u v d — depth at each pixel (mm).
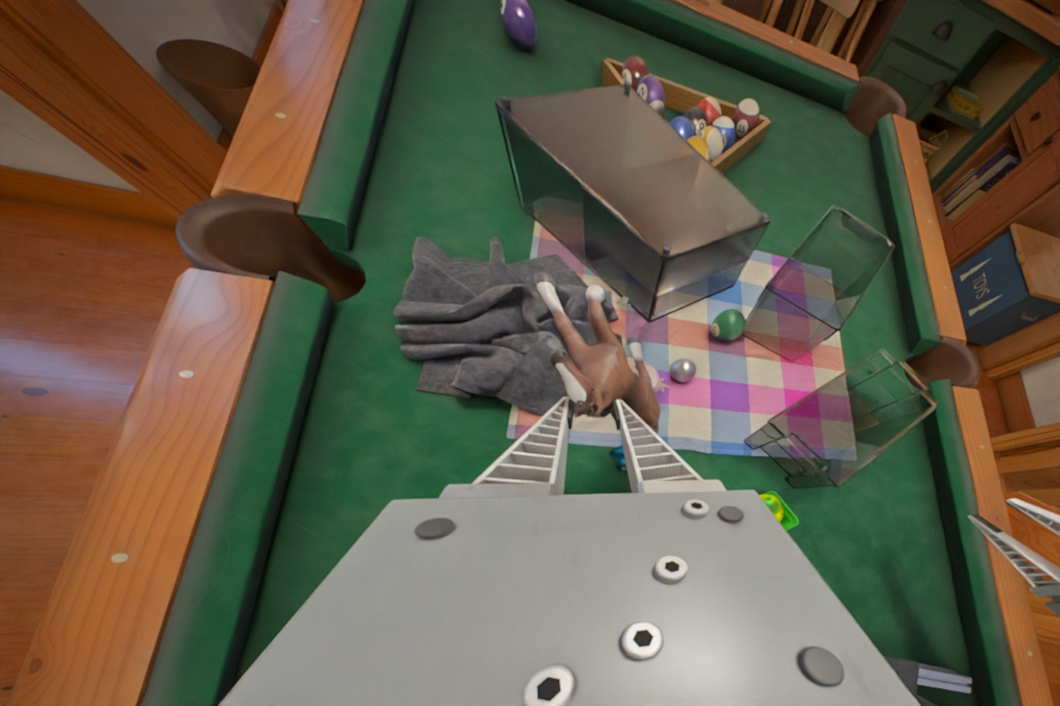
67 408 835
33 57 607
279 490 295
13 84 628
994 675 435
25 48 598
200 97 847
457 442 359
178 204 863
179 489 256
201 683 241
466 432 364
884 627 451
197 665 242
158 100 757
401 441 345
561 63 522
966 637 480
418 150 423
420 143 426
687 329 472
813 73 636
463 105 456
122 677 227
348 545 314
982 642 446
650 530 58
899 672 401
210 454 266
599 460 397
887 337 584
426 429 354
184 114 803
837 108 695
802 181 617
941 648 469
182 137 802
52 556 773
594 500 63
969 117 1648
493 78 480
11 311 848
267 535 286
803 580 52
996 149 1704
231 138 994
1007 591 463
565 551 51
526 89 492
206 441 267
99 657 226
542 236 443
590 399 135
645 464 110
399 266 385
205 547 255
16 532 766
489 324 356
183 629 243
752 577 51
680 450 428
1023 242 1504
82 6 716
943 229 1871
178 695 235
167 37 852
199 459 263
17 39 590
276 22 1109
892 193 623
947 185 1871
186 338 278
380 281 375
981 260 1666
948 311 571
